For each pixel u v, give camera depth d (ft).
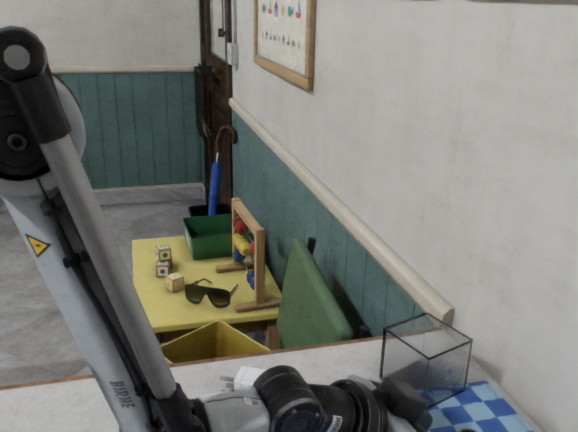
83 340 1.190
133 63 12.369
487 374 2.543
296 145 5.537
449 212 2.893
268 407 1.482
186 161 13.407
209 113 11.653
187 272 6.491
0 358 7.675
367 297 3.993
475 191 2.656
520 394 2.445
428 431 2.197
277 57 5.877
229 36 8.468
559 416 2.219
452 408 2.323
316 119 4.873
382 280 3.718
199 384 2.438
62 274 1.102
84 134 1.016
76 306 1.138
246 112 7.676
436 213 3.021
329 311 3.550
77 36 11.906
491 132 2.503
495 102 2.459
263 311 5.723
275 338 5.916
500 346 2.558
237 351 4.501
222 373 2.512
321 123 4.752
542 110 2.181
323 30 4.529
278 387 1.501
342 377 2.502
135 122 12.798
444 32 2.811
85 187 0.956
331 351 2.684
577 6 1.974
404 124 3.300
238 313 5.678
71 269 1.102
